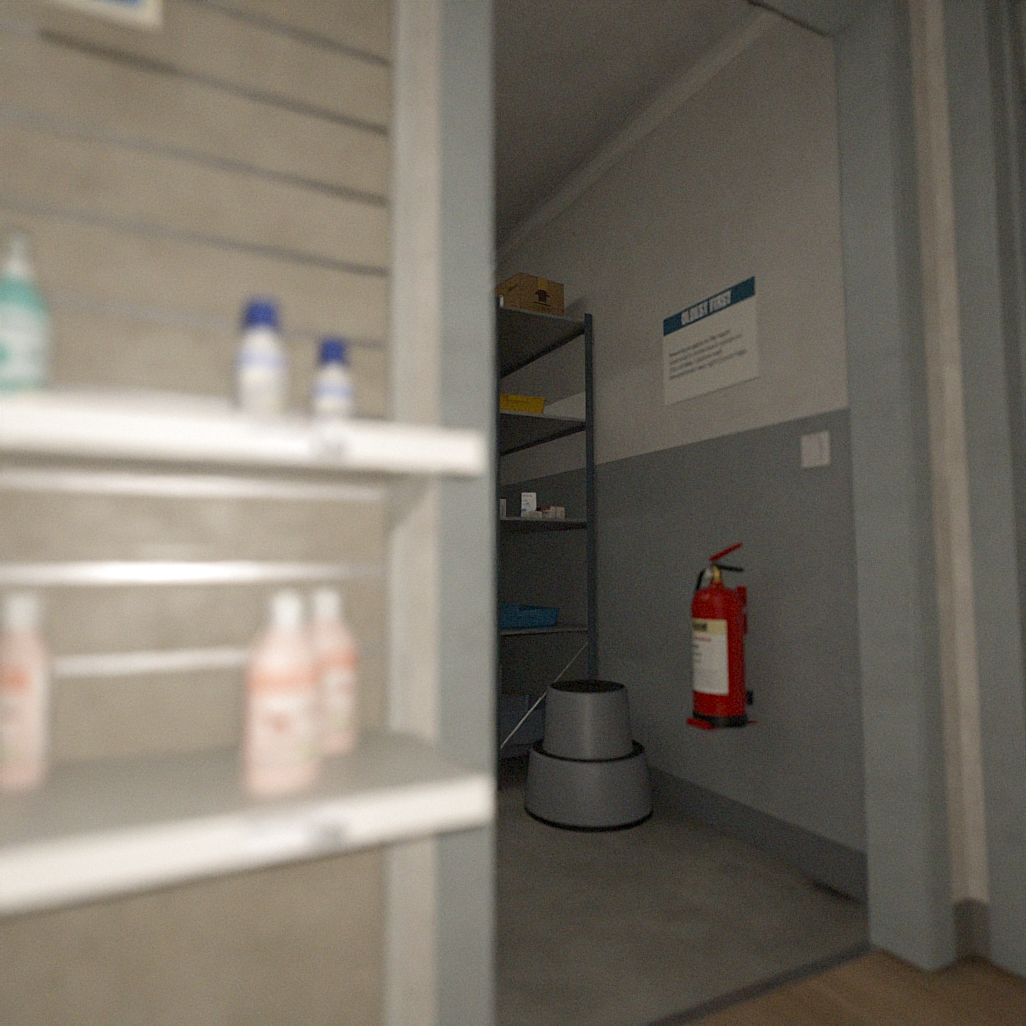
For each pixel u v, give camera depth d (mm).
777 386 1955
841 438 1764
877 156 1526
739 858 1902
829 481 1792
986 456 1445
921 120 1562
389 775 688
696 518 2235
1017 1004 1272
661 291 2431
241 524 834
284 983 822
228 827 567
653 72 2400
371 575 901
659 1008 1264
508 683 3397
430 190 1003
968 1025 1215
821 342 1827
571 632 2892
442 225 1000
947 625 1481
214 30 859
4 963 704
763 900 1666
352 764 726
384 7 964
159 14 832
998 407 1429
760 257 2026
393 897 864
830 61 1829
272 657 654
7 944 707
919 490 1457
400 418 910
